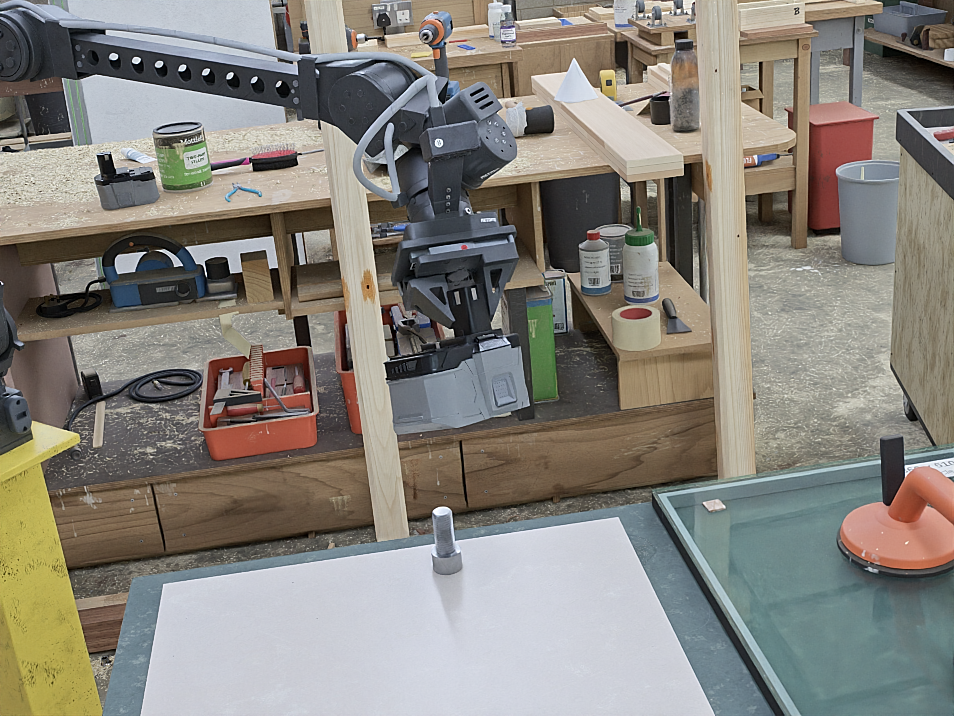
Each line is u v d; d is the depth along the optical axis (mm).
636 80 4719
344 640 1155
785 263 4544
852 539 1168
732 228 2571
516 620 1161
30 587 1584
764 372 3685
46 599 1607
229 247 4631
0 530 1533
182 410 3193
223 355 4169
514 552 1271
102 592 2873
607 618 1152
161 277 2831
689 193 3291
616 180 4547
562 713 1034
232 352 4188
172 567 2949
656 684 1059
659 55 4325
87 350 4318
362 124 1108
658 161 2450
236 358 3264
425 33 2962
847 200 4405
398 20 4569
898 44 7138
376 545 1309
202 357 4169
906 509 1142
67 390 3258
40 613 1603
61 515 2882
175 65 1183
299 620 1191
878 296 4169
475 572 1242
